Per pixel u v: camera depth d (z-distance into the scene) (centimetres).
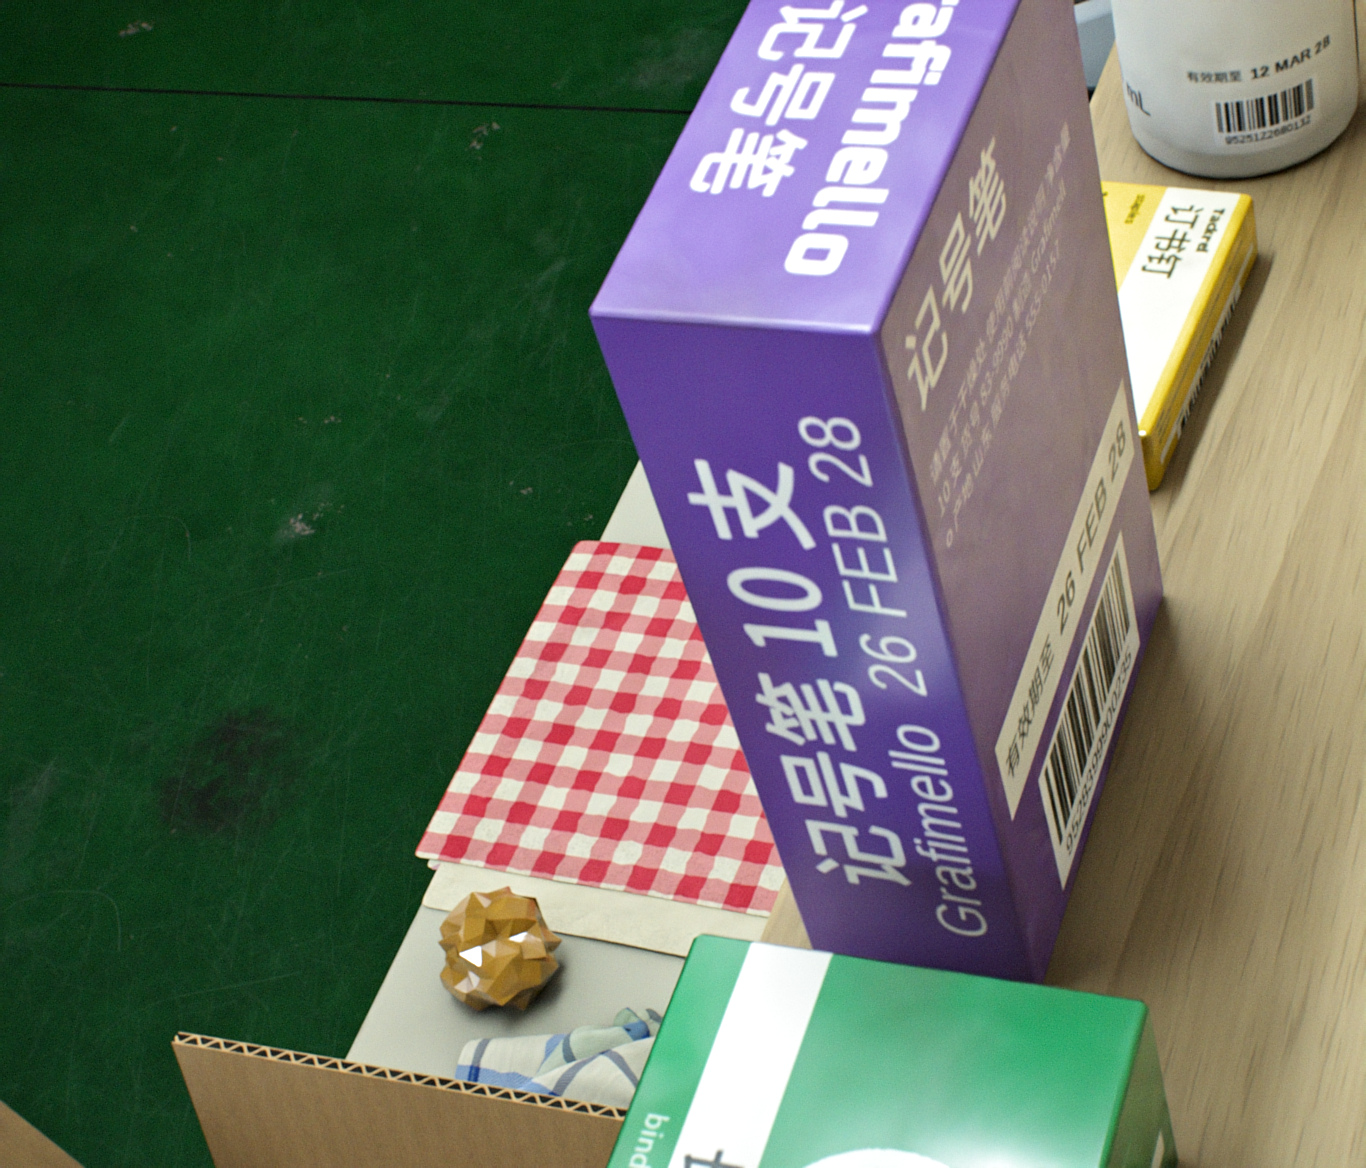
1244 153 54.5
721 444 34.9
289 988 226.0
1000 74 35.7
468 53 314.5
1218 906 43.4
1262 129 54.0
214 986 228.0
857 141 34.8
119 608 263.2
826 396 33.4
